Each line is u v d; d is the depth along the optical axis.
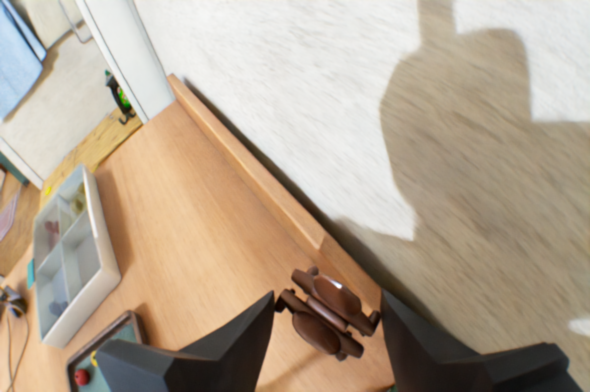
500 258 0.080
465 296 0.113
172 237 0.262
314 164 0.183
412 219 0.121
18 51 0.681
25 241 1.524
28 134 0.958
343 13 0.082
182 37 0.271
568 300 0.054
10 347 0.199
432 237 0.114
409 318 0.083
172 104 0.403
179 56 0.343
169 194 0.295
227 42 0.179
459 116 0.069
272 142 0.228
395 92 0.086
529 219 0.061
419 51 0.068
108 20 0.404
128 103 1.221
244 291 0.222
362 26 0.080
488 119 0.060
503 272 0.081
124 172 0.334
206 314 0.214
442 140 0.080
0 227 1.737
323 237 0.189
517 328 0.085
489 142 0.063
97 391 0.173
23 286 0.254
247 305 0.215
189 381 0.052
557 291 0.058
